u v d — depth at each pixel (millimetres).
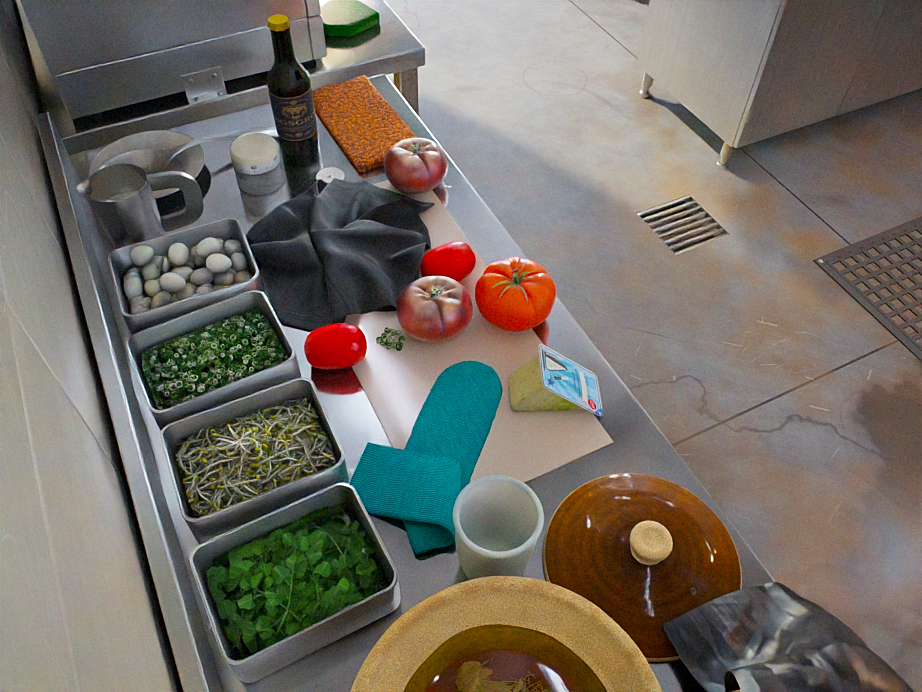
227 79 1191
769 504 1729
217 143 1083
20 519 377
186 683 568
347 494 704
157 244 889
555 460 772
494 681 588
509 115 2629
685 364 1974
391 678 560
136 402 791
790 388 1933
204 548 656
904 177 2472
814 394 1923
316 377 833
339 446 716
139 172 908
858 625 1561
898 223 2332
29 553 371
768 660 563
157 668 551
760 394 1920
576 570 685
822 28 2130
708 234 2282
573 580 682
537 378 781
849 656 553
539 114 2637
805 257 2229
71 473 518
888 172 2486
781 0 2003
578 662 582
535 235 2260
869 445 1832
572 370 812
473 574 653
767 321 2071
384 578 680
